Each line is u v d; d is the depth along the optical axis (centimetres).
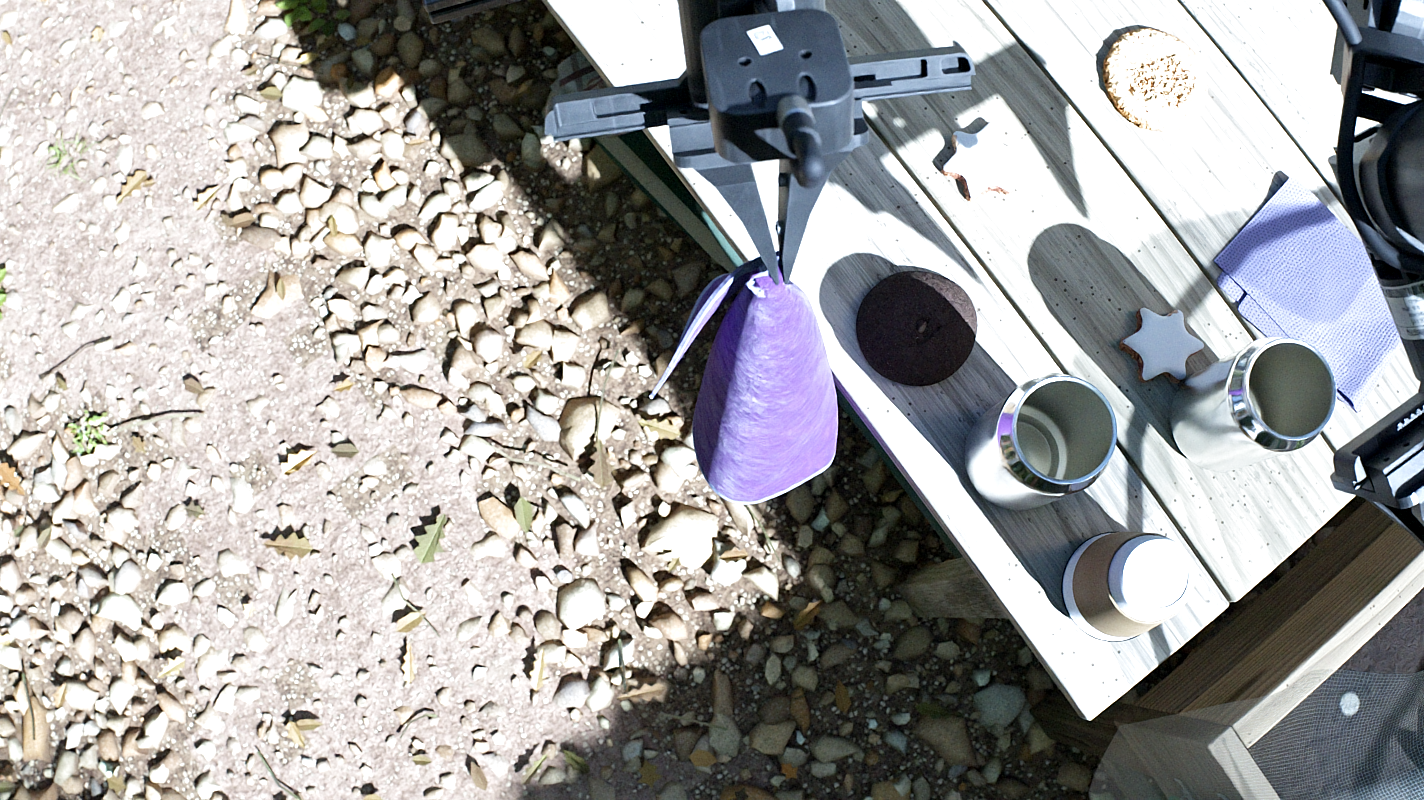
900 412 76.8
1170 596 64.0
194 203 157.9
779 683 148.9
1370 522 93.0
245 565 150.9
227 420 154.2
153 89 162.5
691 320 69.2
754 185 50.7
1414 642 80.5
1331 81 80.4
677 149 48.6
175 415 153.5
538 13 164.9
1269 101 80.2
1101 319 77.6
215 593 150.4
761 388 65.3
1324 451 75.9
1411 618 80.7
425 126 162.4
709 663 149.8
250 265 158.4
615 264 158.6
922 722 147.3
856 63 49.2
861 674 149.3
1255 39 81.0
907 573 151.3
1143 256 78.3
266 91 161.2
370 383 155.1
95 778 147.8
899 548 150.5
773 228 78.9
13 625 150.2
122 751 148.5
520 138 161.8
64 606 151.9
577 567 151.9
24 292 157.8
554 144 161.6
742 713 148.7
